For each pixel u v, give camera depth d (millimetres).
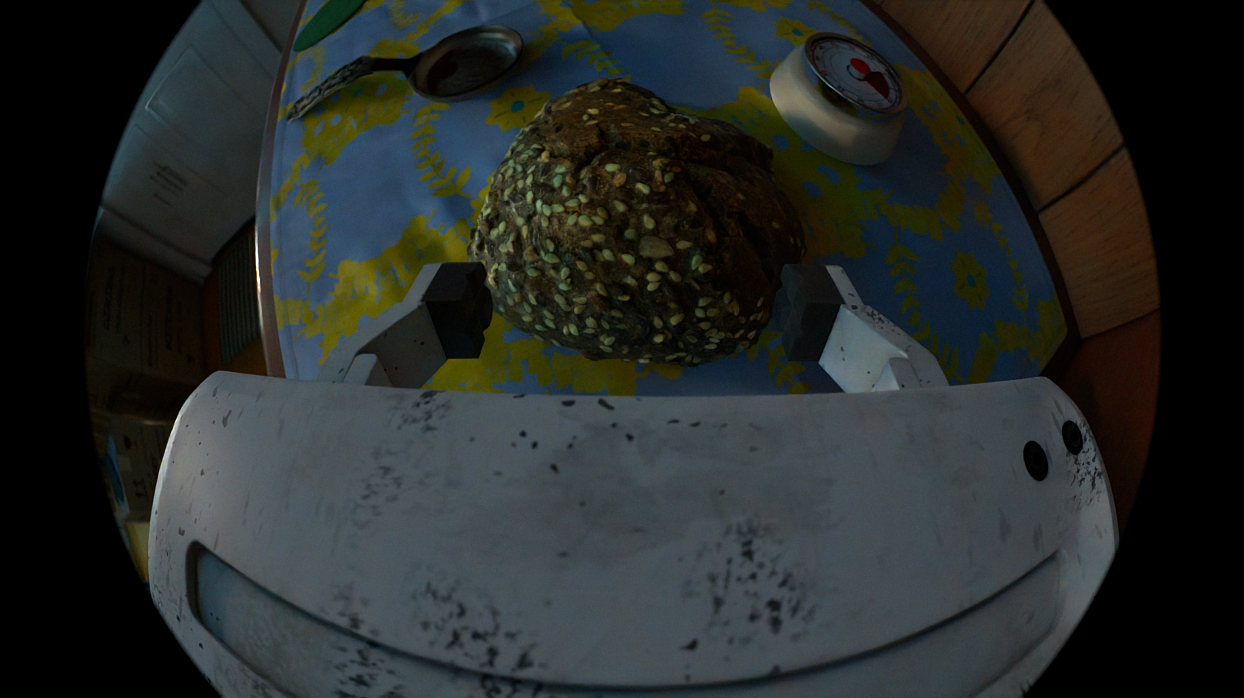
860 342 83
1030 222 159
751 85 173
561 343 139
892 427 51
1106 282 106
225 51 462
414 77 167
